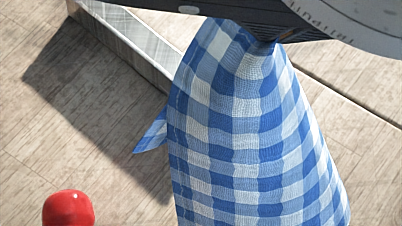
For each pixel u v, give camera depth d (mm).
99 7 564
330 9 159
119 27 555
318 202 432
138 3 231
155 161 511
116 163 510
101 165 509
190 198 432
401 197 501
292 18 232
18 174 505
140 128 523
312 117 405
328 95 538
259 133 367
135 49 524
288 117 372
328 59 552
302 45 558
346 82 543
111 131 521
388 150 517
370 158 514
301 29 289
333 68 549
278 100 357
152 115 528
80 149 514
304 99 391
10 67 545
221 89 351
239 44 341
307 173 409
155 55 544
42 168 507
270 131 368
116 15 561
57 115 527
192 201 434
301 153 397
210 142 380
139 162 510
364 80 544
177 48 555
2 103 531
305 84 542
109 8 564
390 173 509
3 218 490
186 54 368
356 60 552
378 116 532
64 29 562
